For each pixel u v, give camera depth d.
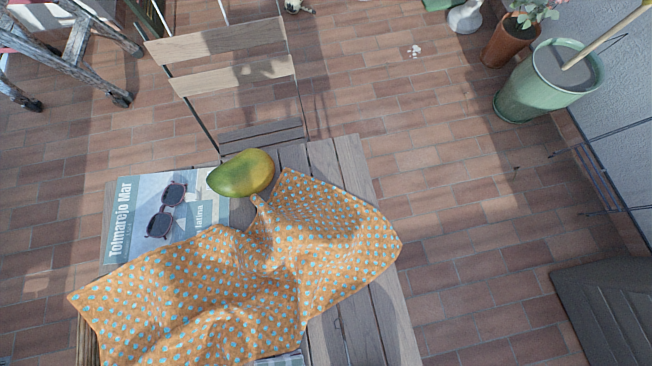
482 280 1.122
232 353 0.390
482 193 1.247
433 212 1.219
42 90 1.454
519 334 1.055
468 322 1.070
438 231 1.190
